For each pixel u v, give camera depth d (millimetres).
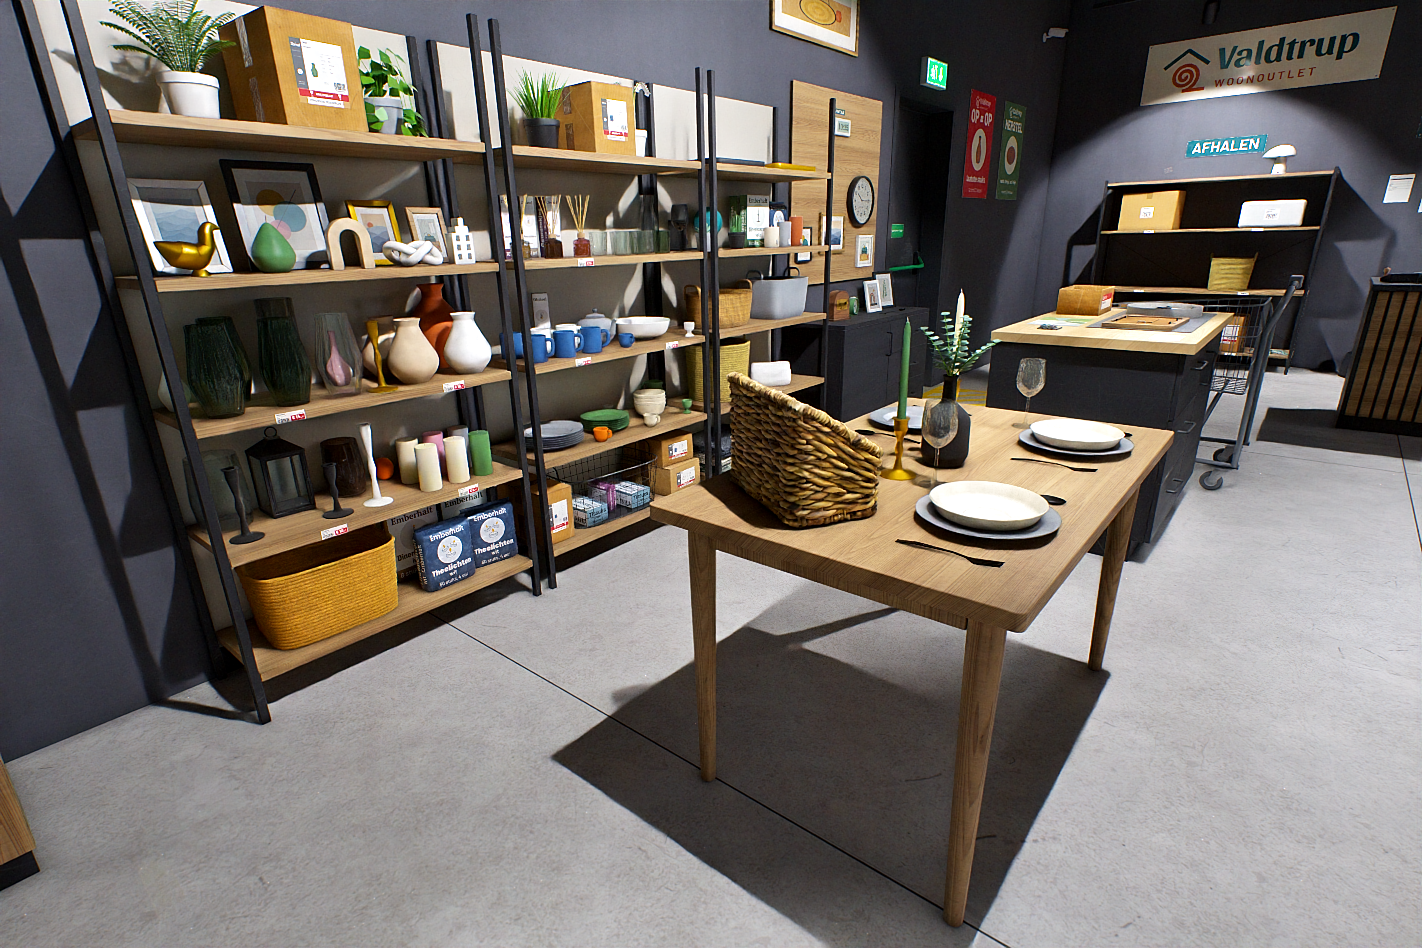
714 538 1466
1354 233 6220
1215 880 1520
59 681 2010
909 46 4868
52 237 1824
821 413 1342
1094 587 2750
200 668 2275
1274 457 4200
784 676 2246
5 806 1494
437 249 2299
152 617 2148
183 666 2237
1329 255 6357
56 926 1483
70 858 1647
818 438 1358
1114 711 2050
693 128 3455
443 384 2304
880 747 1929
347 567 2205
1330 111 6117
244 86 1944
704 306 3205
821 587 2801
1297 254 6490
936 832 1654
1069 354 2871
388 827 1707
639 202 3284
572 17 2841
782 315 3781
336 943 1430
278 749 1980
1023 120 6701
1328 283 6410
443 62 2480
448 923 1464
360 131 2005
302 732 2046
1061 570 1223
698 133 2981
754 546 1400
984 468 1746
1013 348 3002
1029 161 7047
